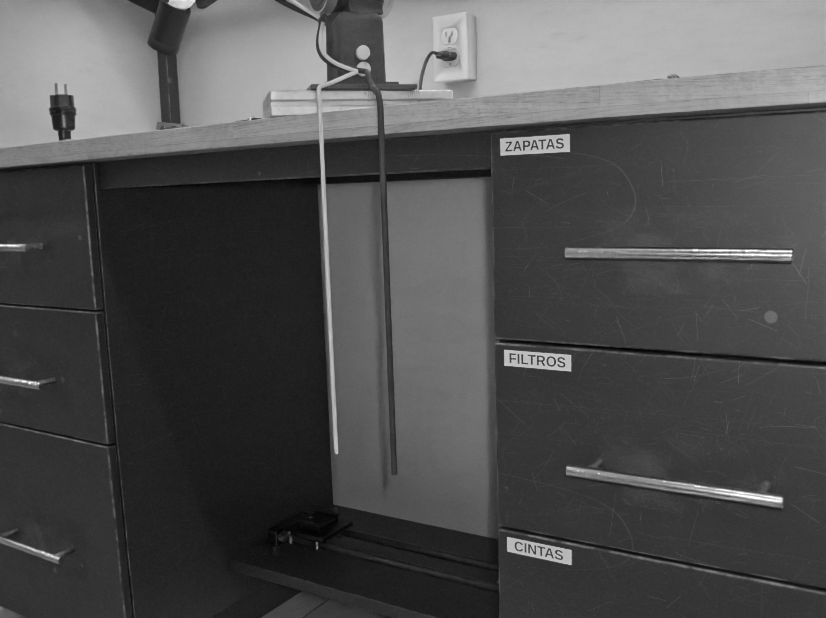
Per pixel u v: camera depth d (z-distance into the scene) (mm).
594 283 811
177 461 1379
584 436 839
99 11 1697
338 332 1716
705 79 703
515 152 836
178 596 1393
